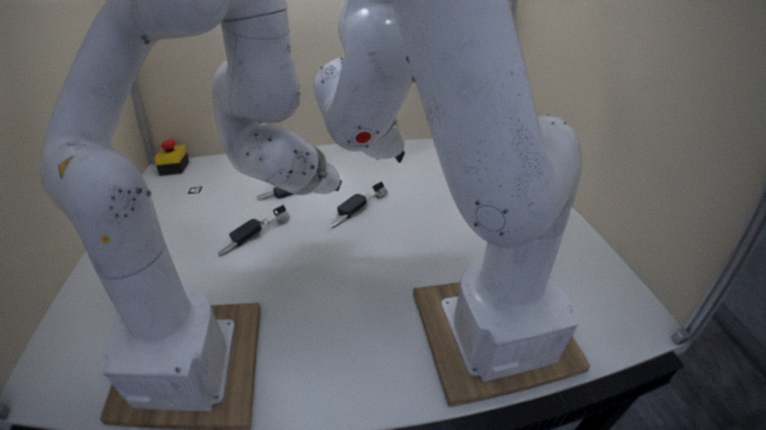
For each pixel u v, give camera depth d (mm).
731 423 956
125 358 325
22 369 367
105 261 279
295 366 436
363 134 411
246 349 438
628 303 511
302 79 915
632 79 534
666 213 494
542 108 836
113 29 312
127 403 349
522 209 241
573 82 701
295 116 964
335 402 395
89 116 322
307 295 543
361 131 407
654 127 502
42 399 338
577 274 575
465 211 270
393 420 377
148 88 844
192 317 379
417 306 523
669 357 419
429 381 421
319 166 523
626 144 574
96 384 376
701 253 426
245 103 412
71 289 515
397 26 331
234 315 485
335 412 384
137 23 300
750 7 293
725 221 383
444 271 590
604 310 503
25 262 433
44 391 349
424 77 238
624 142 578
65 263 539
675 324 464
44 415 321
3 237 389
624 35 530
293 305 525
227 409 363
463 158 244
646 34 480
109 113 346
